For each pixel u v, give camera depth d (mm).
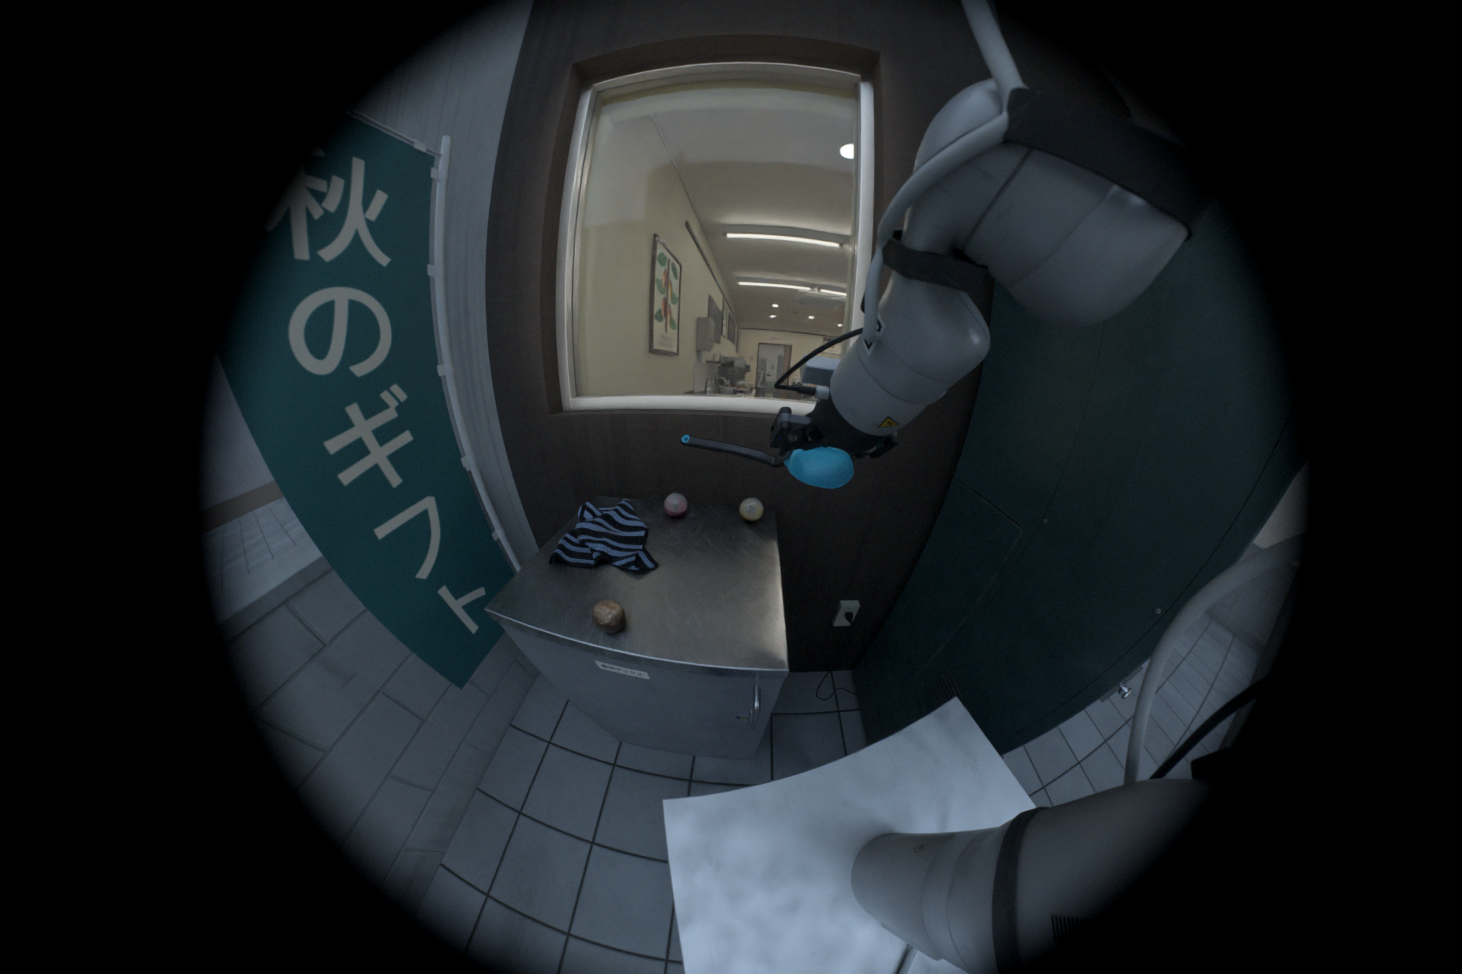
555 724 681
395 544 251
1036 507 327
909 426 568
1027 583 324
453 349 463
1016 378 362
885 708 682
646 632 321
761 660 300
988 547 438
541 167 271
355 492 174
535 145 234
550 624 298
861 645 968
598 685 375
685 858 113
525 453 617
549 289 456
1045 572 291
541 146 239
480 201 278
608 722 518
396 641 295
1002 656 336
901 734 237
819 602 834
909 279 87
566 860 259
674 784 588
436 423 338
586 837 348
